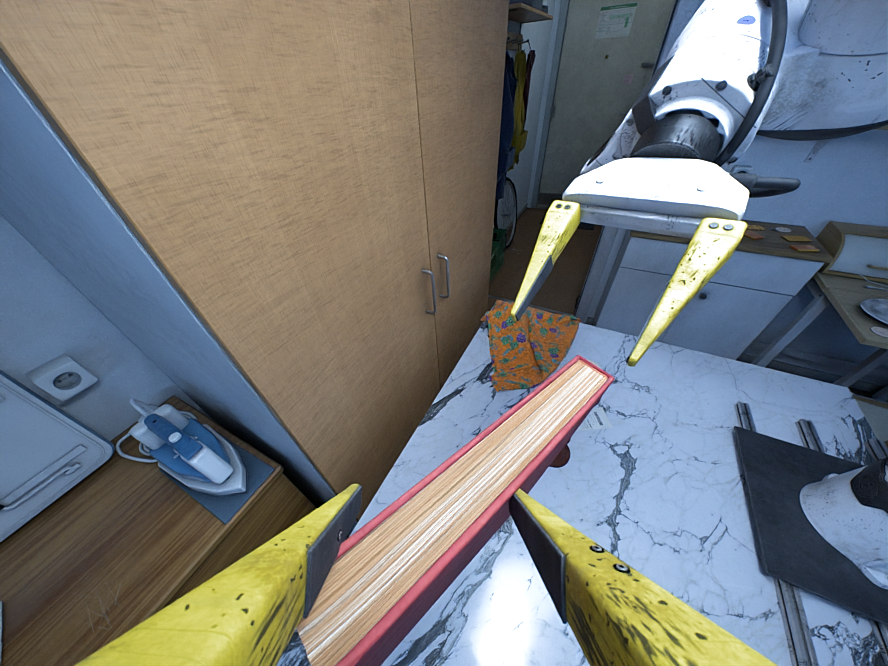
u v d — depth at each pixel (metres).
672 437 0.662
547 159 3.617
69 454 0.623
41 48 0.188
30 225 0.443
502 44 0.774
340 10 0.360
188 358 0.498
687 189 0.192
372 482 0.817
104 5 0.205
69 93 0.203
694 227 0.195
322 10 0.341
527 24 2.343
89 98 0.212
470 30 0.623
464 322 1.149
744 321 1.427
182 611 0.054
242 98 0.296
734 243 0.172
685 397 0.737
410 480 0.629
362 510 0.810
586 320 2.200
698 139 0.199
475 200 0.907
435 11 0.511
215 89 0.275
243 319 0.362
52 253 0.497
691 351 0.849
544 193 3.869
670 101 0.213
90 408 0.688
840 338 1.560
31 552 0.553
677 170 0.201
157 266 0.289
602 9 2.678
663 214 0.205
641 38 2.678
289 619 0.068
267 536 0.685
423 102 0.552
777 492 0.543
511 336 0.900
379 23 0.416
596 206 0.231
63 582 0.516
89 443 0.650
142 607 0.485
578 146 3.394
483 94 0.758
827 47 0.189
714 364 0.808
